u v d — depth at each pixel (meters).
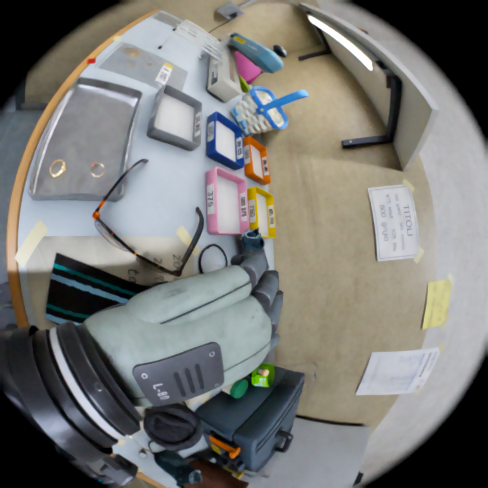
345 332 0.416
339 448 0.197
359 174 0.385
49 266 0.114
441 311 0.204
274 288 0.118
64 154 0.117
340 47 0.195
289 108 0.494
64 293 0.125
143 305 0.061
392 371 0.281
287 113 0.503
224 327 0.072
